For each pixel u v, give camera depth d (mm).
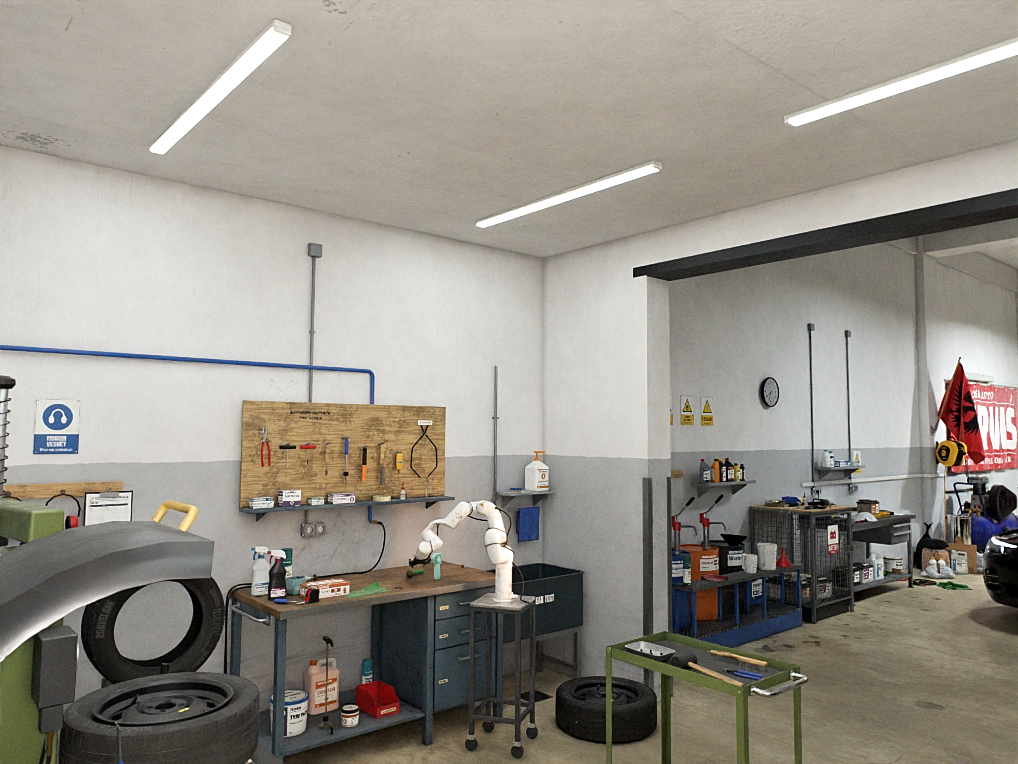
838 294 9248
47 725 2187
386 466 4967
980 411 12059
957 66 2772
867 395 9618
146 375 4089
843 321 9297
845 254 9419
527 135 3539
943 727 4664
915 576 9594
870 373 9703
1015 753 4291
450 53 2774
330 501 4627
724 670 3188
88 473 3885
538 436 5921
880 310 9983
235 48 2749
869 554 9287
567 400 5762
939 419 10529
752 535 7714
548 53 2769
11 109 3291
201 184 4283
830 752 4287
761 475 7944
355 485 4813
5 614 1171
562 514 5741
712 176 4087
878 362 9868
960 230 10356
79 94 3138
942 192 3791
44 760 2292
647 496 5121
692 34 2630
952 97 3107
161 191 4186
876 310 9906
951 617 7462
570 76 2947
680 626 6321
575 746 4343
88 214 3945
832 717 4815
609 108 3237
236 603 4271
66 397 3838
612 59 2810
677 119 3346
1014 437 12974
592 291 5618
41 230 3803
